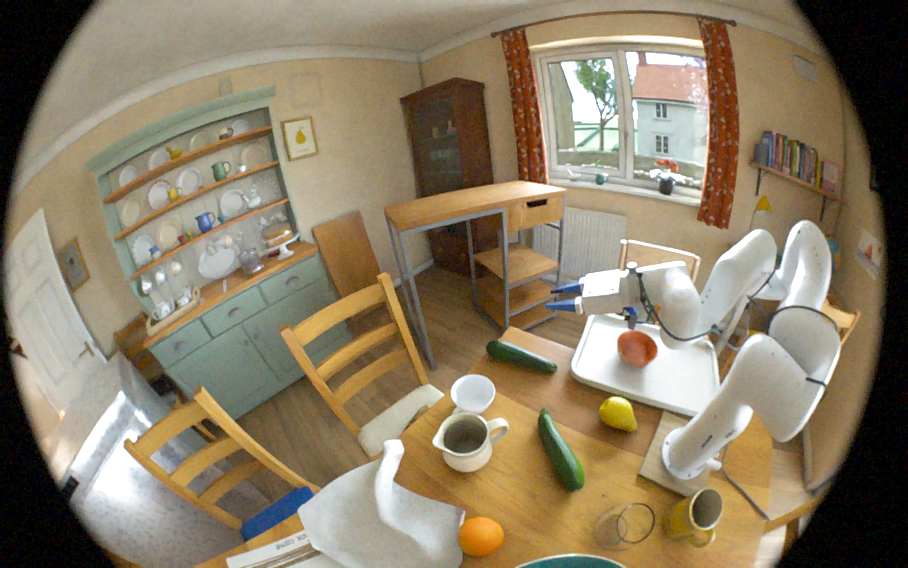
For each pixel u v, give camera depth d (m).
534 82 1.418
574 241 1.858
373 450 0.692
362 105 1.805
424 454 0.431
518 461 0.387
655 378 0.442
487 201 1.253
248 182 1.317
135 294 0.703
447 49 1.778
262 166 1.232
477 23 1.372
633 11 0.661
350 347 0.737
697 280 1.252
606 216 1.585
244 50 0.874
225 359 1.082
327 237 1.881
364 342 0.770
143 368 0.797
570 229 1.844
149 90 0.505
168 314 0.836
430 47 1.804
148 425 0.307
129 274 0.673
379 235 2.313
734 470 0.151
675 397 0.375
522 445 0.417
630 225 1.532
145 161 0.682
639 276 0.369
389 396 1.395
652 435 0.335
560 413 0.462
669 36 0.649
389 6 0.991
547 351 0.634
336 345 1.694
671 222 1.283
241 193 1.287
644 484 0.254
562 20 1.067
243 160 1.225
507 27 1.344
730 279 0.245
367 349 0.785
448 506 0.323
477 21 1.336
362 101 1.791
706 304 0.305
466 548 0.215
